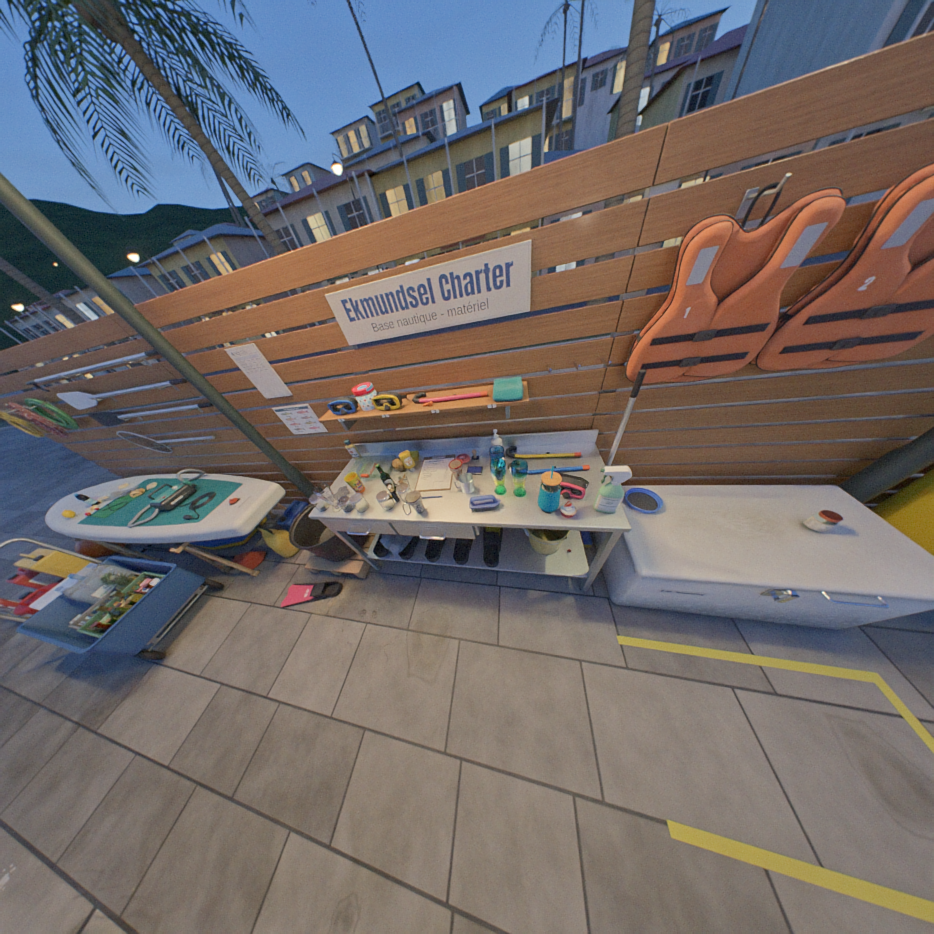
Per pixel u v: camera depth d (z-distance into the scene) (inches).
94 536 74.28
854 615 41.27
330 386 54.63
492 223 31.32
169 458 91.79
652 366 37.12
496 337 41.28
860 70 20.80
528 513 41.96
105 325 52.73
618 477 33.37
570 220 29.99
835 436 43.97
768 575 38.63
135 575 76.42
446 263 34.80
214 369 56.62
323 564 76.63
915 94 21.14
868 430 42.26
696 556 42.74
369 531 52.03
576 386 45.19
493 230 31.78
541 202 29.30
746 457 50.18
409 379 49.98
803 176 25.02
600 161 26.43
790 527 43.25
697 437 48.71
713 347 33.89
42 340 58.95
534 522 40.37
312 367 51.76
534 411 50.58
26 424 87.24
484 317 39.04
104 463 104.78
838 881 30.44
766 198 26.39
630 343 38.61
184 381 58.67
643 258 31.35
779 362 34.25
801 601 40.78
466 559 61.58
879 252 25.04
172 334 51.56
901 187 22.82
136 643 61.33
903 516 46.35
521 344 41.43
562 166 27.10
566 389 45.94
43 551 85.52
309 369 52.26
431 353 45.20
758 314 30.28
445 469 55.22
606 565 59.86
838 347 31.45
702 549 43.40
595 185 27.68
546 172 27.59
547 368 42.42
